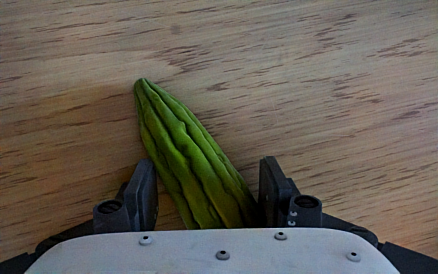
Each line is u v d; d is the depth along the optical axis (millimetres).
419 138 200
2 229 178
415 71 207
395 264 104
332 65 205
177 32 203
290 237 93
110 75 195
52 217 180
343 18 211
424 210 193
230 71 200
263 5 209
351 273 78
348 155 196
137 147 189
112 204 128
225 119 195
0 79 191
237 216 149
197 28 204
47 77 193
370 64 206
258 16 208
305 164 193
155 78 197
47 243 109
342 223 123
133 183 138
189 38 202
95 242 93
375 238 114
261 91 199
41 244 111
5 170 183
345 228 119
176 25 203
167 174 158
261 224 156
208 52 202
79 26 200
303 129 197
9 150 185
